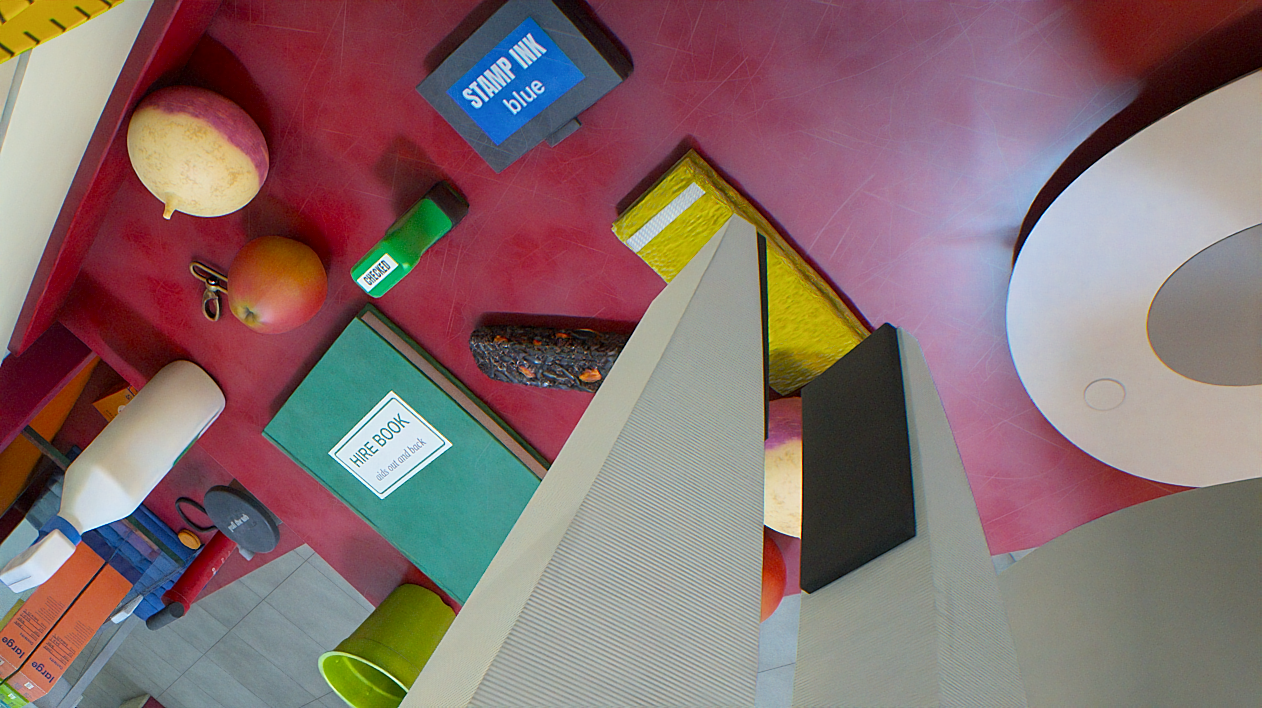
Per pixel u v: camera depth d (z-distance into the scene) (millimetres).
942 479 83
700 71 350
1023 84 276
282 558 2953
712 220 398
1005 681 76
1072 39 258
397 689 935
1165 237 274
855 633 86
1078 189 280
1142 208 272
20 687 1067
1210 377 299
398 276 488
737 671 65
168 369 797
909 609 79
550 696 59
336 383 681
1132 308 299
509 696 58
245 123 495
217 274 669
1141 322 300
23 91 343
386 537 821
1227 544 153
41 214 517
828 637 90
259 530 1124
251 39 471
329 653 867
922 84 296
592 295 504
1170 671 153
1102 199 277
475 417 637
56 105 387
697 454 71
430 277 566
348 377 667
